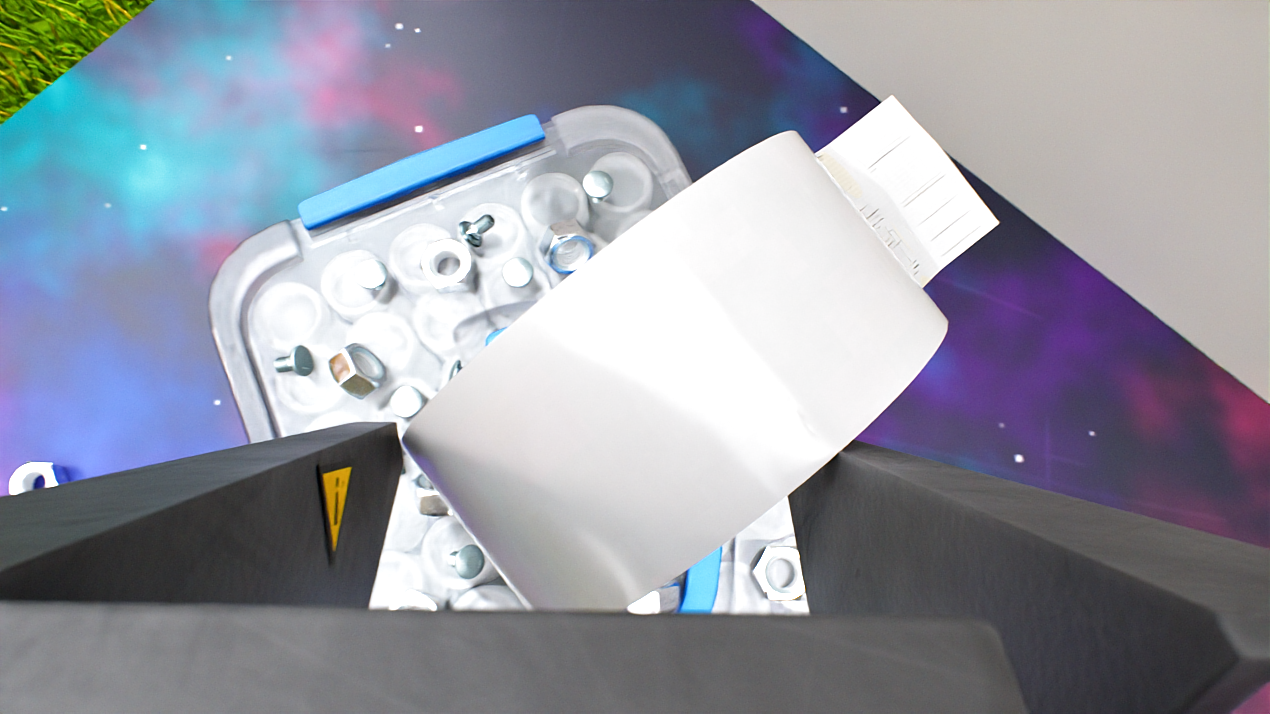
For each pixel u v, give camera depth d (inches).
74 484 2.88
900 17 15.08
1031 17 13.09
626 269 4.45
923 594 3.28
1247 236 13.31
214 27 17.46
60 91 17.05
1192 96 12.15
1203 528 15.29
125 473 3.13
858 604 4.05
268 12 17.57
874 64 16.53
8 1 48.79
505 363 4.58
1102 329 16.17
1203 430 15.73
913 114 16.83
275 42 17.40
